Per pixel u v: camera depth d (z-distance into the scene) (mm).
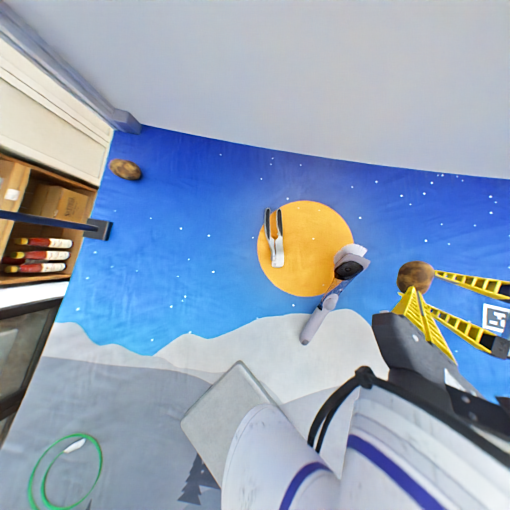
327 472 123
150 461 359
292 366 370
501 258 386
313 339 374
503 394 362
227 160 418
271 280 388
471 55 212
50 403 372
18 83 822
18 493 360
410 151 356
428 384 129
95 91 358
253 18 207
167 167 418
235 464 158
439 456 89
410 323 176
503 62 216
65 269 1129
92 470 360
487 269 384
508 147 323
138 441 362
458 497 80
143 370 374
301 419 361
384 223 397
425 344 156
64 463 362
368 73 237
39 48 293
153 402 368
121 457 361
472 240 390
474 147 329
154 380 372
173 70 283
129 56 280
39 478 361
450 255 388
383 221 397
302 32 210
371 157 389
